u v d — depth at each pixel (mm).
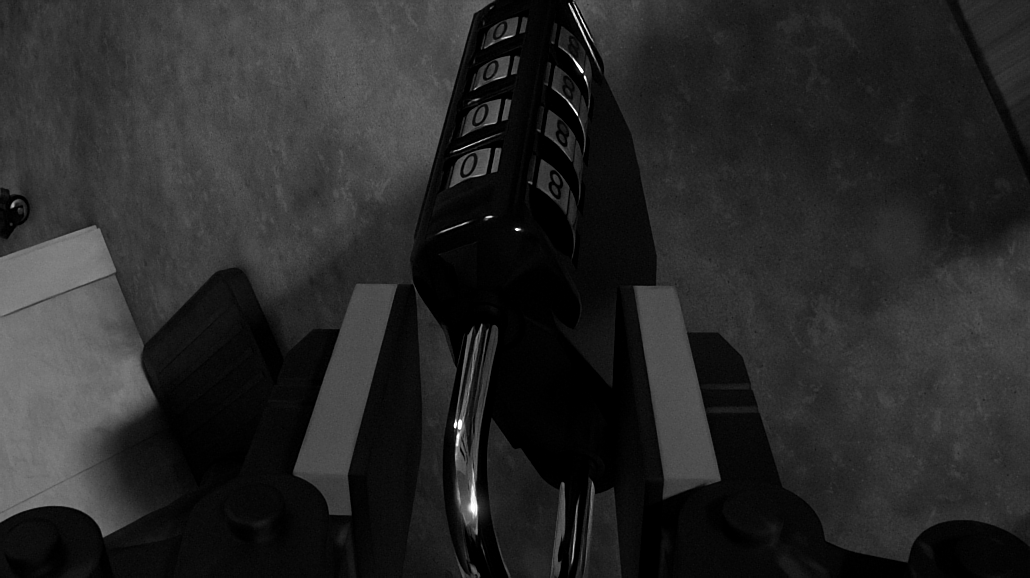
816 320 1001
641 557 87
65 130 1873
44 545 71
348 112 1348
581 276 123
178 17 1541
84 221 1907
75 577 70
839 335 989
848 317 978
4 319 1678
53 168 1945
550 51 132
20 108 1988
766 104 976
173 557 80
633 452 95
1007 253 858
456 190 115
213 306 1611
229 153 1539
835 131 938
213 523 77
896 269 933
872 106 908
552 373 116
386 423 96
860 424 997
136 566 79
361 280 1417
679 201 1068
